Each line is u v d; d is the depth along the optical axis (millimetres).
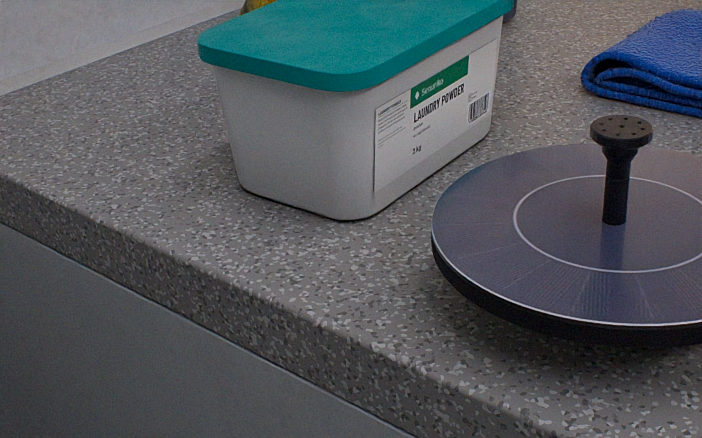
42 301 655
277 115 529
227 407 551
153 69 766
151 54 796
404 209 552
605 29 786
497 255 427
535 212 457
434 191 568
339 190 530
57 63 776
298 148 532
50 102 719
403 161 549
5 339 724
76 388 675
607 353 431
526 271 415
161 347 573
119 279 574
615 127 425
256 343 506
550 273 412
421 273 494
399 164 547
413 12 560
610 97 664
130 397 626
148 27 835
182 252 525
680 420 392
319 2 586
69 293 624
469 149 613
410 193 568
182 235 541
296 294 484
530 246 432
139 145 646
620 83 660
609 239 433
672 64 647
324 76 489
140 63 779
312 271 502
